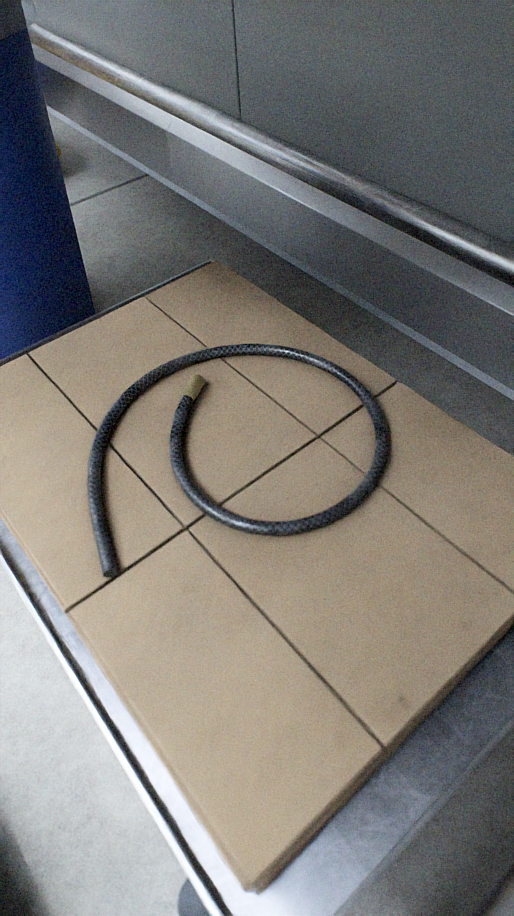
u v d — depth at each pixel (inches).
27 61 25.31
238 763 14.71
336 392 22.83
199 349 24.87
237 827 13.86
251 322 25.85
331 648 16.44
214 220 45.83
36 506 20.06
